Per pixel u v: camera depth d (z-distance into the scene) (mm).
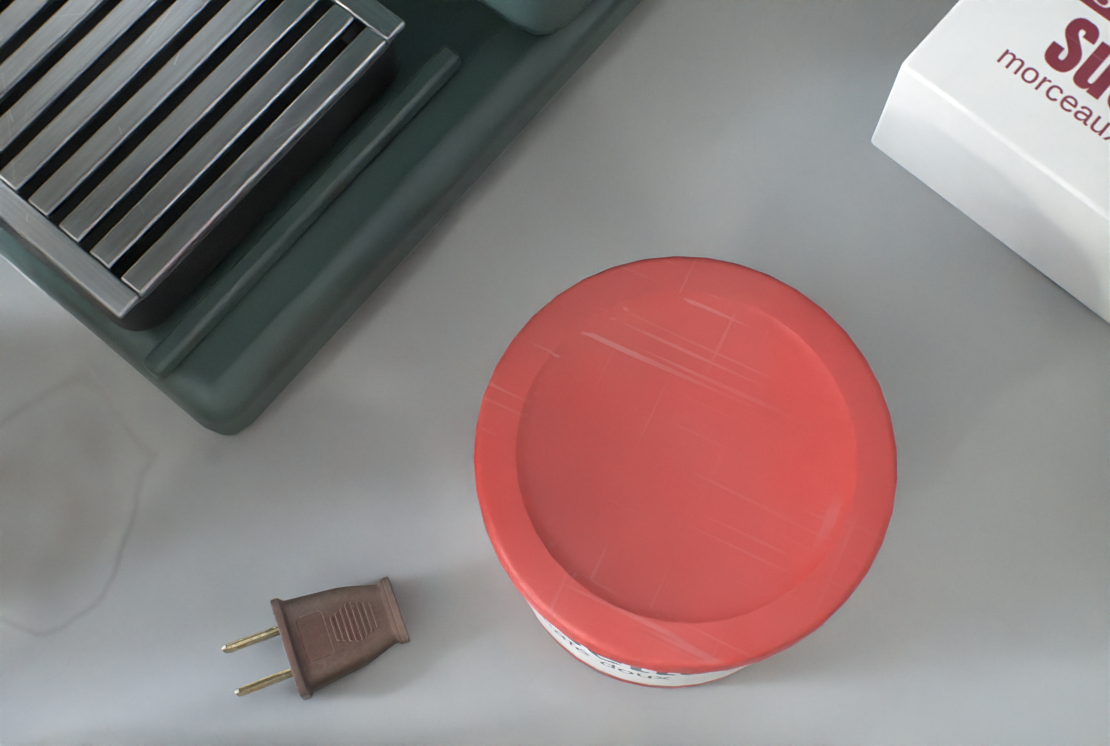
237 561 455
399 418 469
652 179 494
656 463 373
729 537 367
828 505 370
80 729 440
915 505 459
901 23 512
